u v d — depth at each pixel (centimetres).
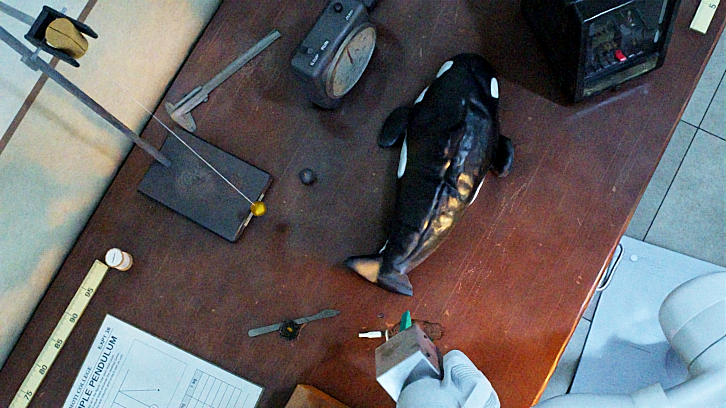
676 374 194.6
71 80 120.1
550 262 128.2
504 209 131.1
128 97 135.9
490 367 125.7
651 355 205.3
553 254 128.4
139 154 142.2
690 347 74.5
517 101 134.9
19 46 92.2
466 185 125.5
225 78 142.9
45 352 135.7
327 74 126.5
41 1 106.5
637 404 74.2
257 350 131.4
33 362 136.2
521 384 124.5
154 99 143.5
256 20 145.0
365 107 138.4
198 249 136.7
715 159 215.5
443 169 124.9
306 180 134.7
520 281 128.1
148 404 131.5
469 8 139.9
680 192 214.9
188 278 135.8
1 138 111.9
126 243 138.7
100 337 135.3
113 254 134.5
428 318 128.8
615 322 208.4
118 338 134.8
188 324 134.0
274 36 143.6
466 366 93.0
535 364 124.9
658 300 208.1
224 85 143.0
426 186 125.0
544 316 126.4
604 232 128.0
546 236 129.2
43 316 137.8
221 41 145.0
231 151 139.9
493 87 129.8
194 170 137.7
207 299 134.5
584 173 130.6
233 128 140.8
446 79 128.5
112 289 137.2
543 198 130.6
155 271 136.9
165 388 131.7
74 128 126.3
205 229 137.3
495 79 130.9
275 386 129.7
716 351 72.3
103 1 118.2
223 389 130.4
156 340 133.8
